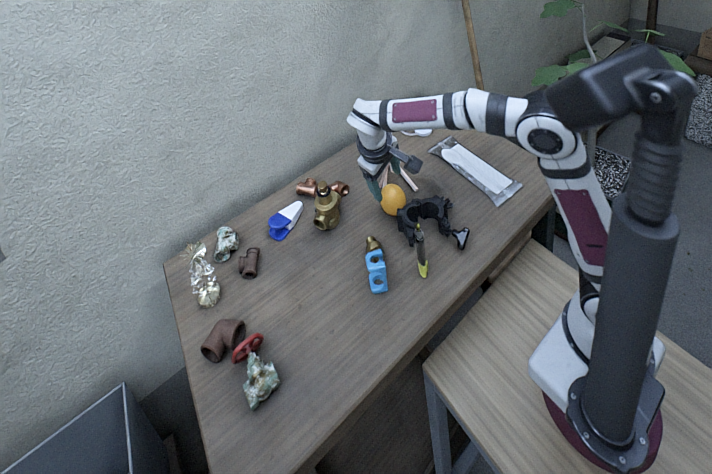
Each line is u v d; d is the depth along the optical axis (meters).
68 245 0.741
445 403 0.700
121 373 0.865
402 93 1.213
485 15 1.384
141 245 0.826
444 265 0.741
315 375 0.613
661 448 0.591
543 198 0.842
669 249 0.349
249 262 0.782
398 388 1.185
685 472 0.566
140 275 0.839
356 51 1.061
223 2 0.812
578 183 0.482
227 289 0.762
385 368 0.608
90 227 0.757
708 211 1.557
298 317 0.695
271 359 0.642
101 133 0.731
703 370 0.665
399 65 1.176
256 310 0.718
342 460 1.061
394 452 1.060
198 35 0.797
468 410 0.663
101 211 0.762
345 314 0.688
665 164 0.324
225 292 0.758
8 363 0.725
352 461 1.056
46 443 0.754
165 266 0.829
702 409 0.622
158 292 0.874
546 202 0.836
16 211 0.678
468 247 0.767
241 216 0.920
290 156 1.008
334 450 1.081
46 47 0.651
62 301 0.757
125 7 0.707
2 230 0.673
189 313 0.731
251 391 0.581
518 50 1.576
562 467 0.589
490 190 0.882
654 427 0.583
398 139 1.082
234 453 0.544
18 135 0.656
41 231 0.708
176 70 0.787
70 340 0.783
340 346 0.644
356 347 0.640
